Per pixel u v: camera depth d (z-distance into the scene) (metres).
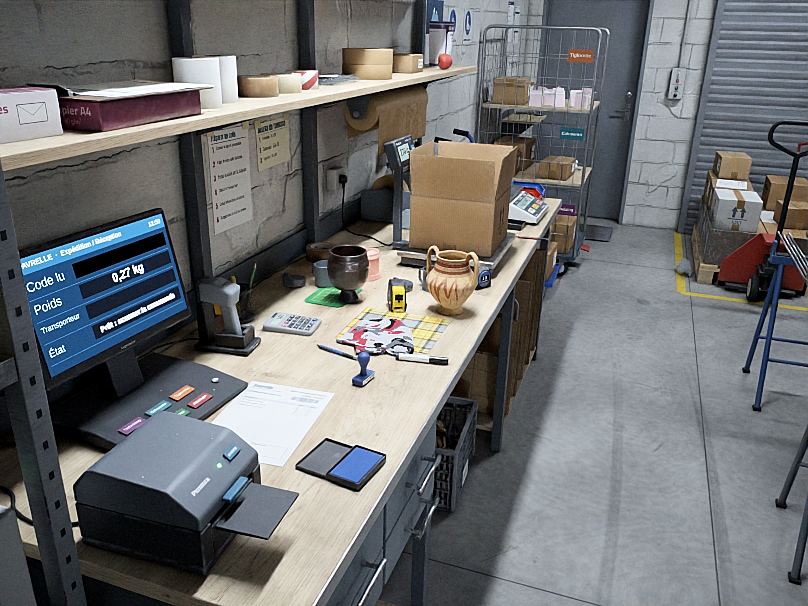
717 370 3.718
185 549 1.051
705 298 4.717
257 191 2.228
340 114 2.737
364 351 1.787
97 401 1.483
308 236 2.574
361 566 1.292
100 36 1.514
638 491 2.729
